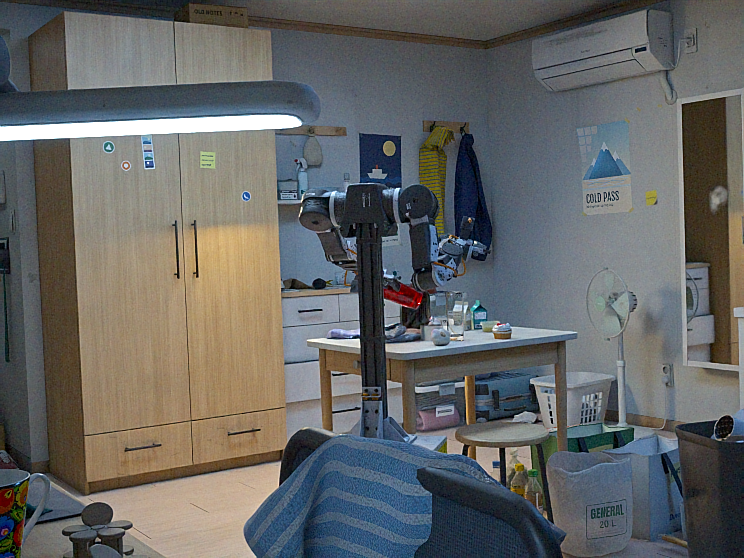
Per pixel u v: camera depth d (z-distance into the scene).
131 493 4.287
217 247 4.586
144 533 3.683
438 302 5.370
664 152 5.126
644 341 5.304
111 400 4.312
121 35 4.314
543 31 5.799
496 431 3.123
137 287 4.371
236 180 4.636
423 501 0.786
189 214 4.505
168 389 4.460
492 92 6.223
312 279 5.560
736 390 4.836
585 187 5.602
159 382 4.435
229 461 4.690
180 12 4.751
